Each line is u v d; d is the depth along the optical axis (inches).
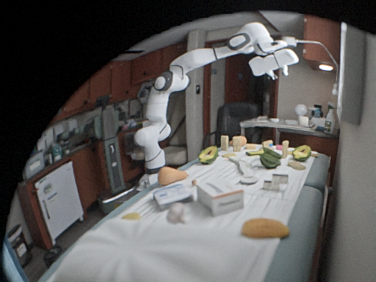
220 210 23.14
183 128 105.27
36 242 70.73
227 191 22.92
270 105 80.36
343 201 22.98
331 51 40.83
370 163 10.05
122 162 104.36
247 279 16.79
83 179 81.56
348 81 12.42
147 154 41.25
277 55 24.61
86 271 12.73
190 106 81.78
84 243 15.10
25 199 53.40
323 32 36.37
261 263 18.13
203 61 27.56
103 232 16.12
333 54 41.42
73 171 71.48
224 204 22.99
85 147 74.29
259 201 26.25
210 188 23.55
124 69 73.85
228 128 100.51
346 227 17.07
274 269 17.87
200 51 25.66
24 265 61.32
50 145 61.32
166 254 13.64
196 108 83.32
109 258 13.51
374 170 9.01
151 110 34.64
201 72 73.44
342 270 15.07
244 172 32.24
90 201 91.06
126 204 26.51
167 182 29.54
